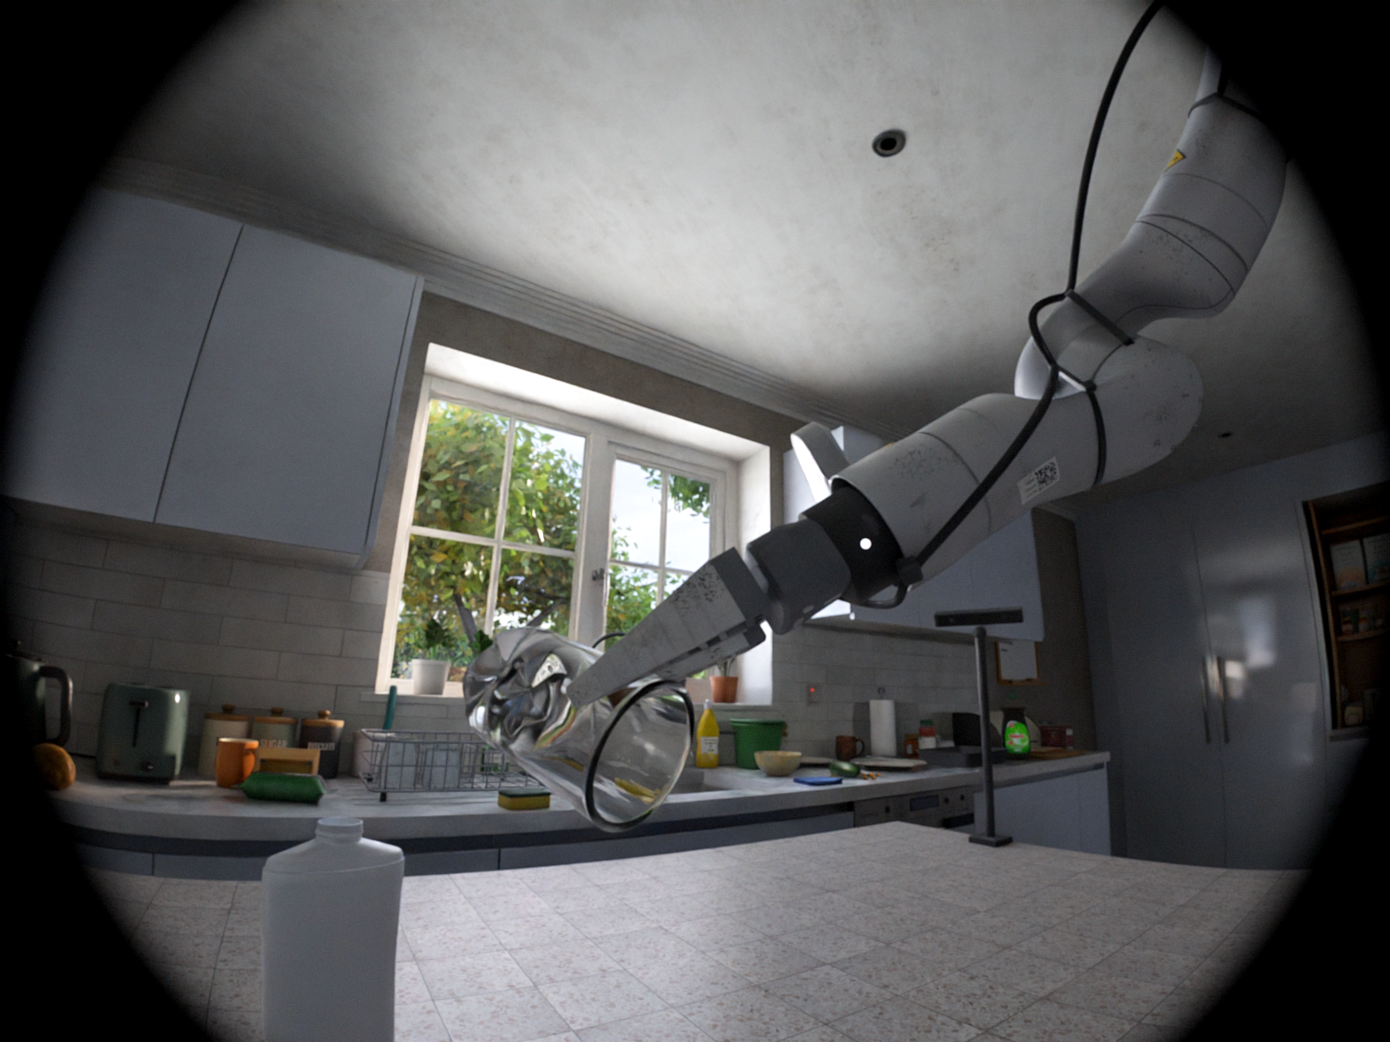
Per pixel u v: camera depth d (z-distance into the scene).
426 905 0.703
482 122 1.399
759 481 2.653
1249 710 3.057
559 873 0.884
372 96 1.307
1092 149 0.286
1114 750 3.672
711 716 2.085
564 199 1.654
